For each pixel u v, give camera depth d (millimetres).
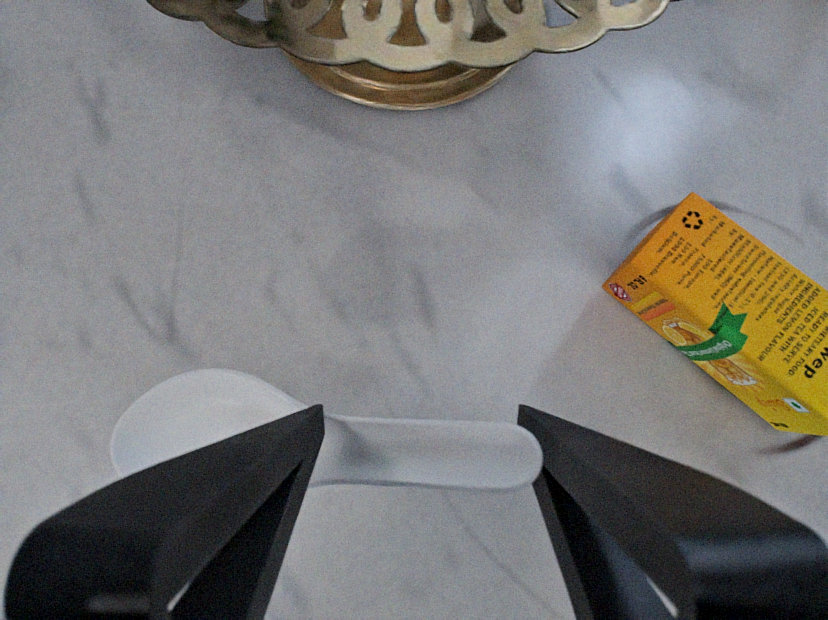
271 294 253
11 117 276
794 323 200
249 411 167
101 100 282
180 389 162
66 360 239
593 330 255
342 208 269
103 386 237
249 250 260
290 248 261
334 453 147
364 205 270
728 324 203
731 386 238
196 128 279
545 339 253
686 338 232
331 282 256
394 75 283
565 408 243
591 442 107
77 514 74
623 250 269
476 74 289
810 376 197
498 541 225
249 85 289
